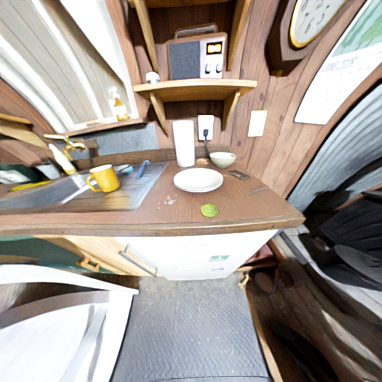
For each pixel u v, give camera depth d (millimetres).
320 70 378
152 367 415
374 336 481
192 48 277
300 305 553
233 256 369
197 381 388
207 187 293
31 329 410
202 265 437
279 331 409
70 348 361
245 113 510
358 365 427
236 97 358
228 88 332
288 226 212
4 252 405
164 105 483
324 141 587
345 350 445
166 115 515
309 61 368
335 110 475
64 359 347
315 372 384
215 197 280
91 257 453
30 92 425
